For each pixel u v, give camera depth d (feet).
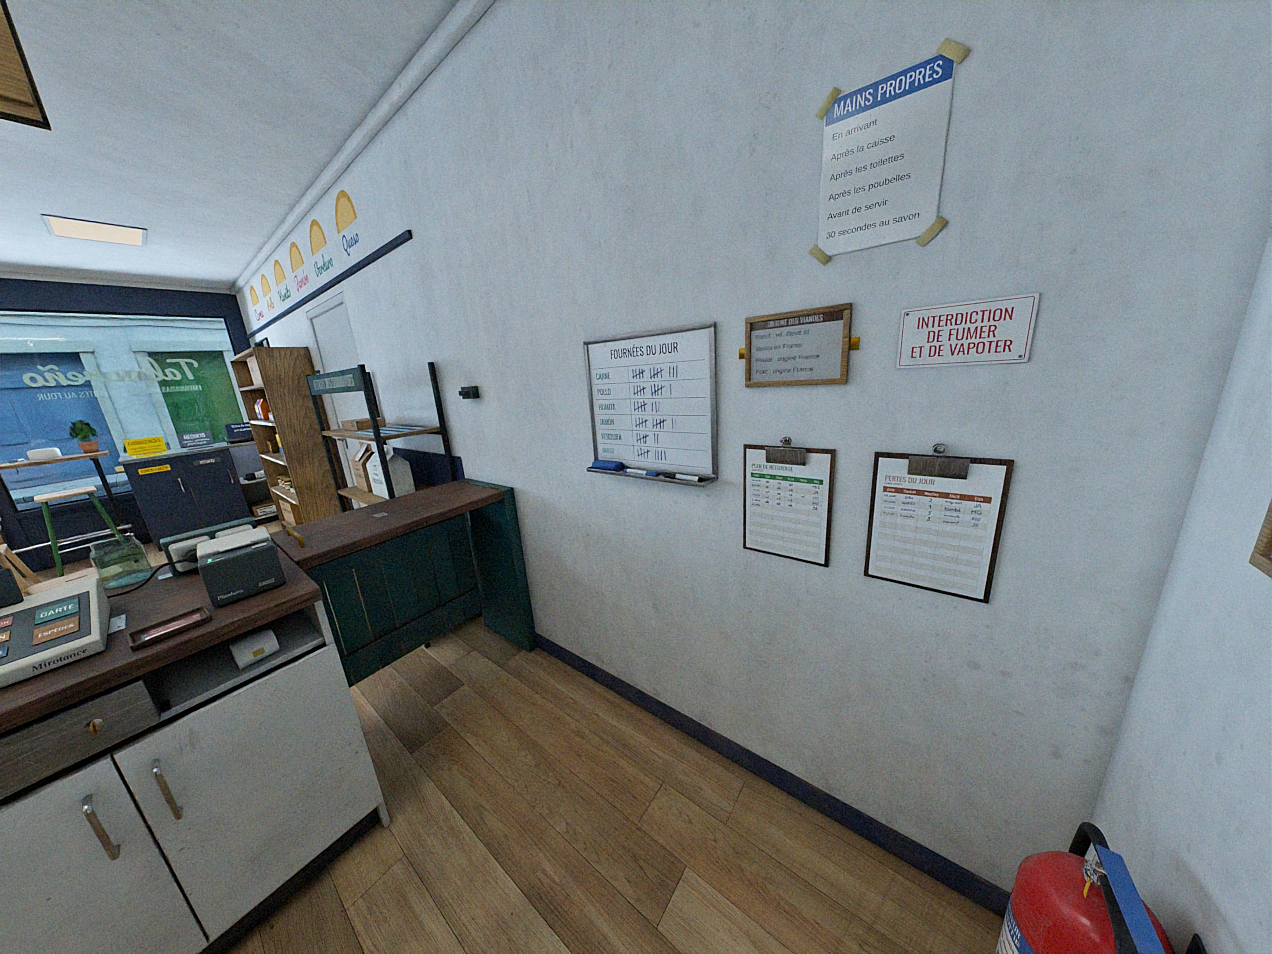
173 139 6.003
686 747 4.745
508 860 3.762
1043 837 2.824
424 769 4.725
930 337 2.543
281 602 3.175
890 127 2.420
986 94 2.151
